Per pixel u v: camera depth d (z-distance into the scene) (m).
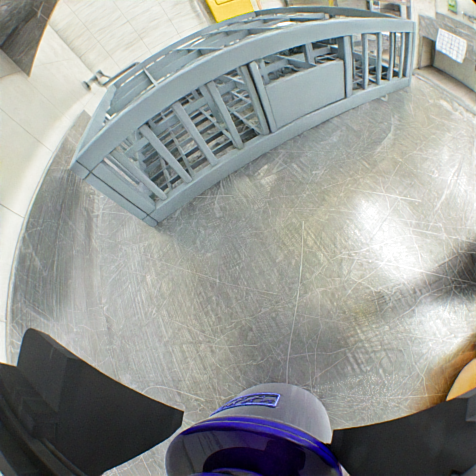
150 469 0.105
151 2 0.468
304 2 0.646
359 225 0.154
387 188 0.155
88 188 0.318
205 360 0.156
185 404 0.143
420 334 0.101
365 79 0.171
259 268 0.173
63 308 0.164
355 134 0.190
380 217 0.149
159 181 0.276
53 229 0.199
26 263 0.139
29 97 0.207
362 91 0.187
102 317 0.213
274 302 0.157
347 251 0.151
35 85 0.226
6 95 0.136
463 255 0.102
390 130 0.175
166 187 0.253
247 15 0.330
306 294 0.151
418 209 0.136
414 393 0.083
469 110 0.126
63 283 0.181
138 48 0.689
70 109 0.376
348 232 0.156
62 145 0.275
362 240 0.149
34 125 0.223
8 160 0.155
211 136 0.256
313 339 0.135
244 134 0.237
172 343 0.173
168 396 0.151
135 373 0.172
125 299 0.215
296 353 0.135
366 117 0.194
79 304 0.189
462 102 0.131
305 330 0.140
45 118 0.261
